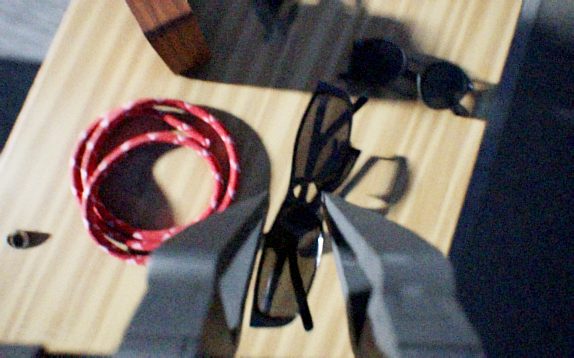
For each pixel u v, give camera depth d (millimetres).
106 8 278
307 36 290
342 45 292
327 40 292
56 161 265
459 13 304
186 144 266
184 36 225
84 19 276
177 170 272
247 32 286
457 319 62
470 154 294
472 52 302
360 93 290
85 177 256
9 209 259
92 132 261
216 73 281
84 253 261
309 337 271
